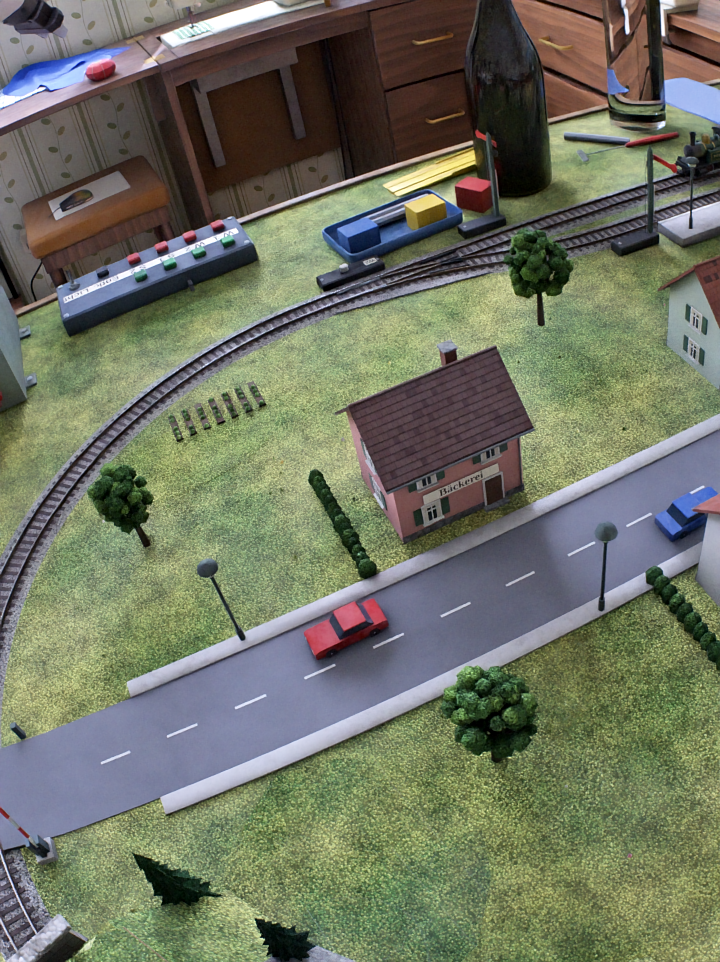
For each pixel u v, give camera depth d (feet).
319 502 1.957
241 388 2.303
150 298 2.729
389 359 2.288
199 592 1.829
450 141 6.857
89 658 1.748
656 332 2.179
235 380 2.346
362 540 1.854
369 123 6.974
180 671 1.681
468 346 2.269
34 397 2.488
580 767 1.392
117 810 1.475
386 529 1.864
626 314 2.255
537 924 1.206
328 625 1.668
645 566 1.662
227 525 1.958
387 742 1.499
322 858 1.355
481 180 2.771
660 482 1.810
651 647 1.532
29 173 7.002
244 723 1.575
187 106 7.160
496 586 1.700
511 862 1.293
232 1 6.724
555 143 3.098
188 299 2.711
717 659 1.460
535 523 1.796
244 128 7.518
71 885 1.372
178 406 2.311
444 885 1.284
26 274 7.608
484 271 2.508
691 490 1.777
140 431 2.265
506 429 1.715
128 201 6.173
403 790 1.424
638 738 1.407
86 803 1.494
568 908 1.215
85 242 6.248
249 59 5.822
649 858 1.245
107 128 7.052
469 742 1.257
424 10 5.995
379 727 1.524
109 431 2.284
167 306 2.706
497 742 1.290
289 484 2.017
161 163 7.486
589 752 1.409
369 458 1.790
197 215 7.082
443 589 1.719
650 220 2.437
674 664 1.495
